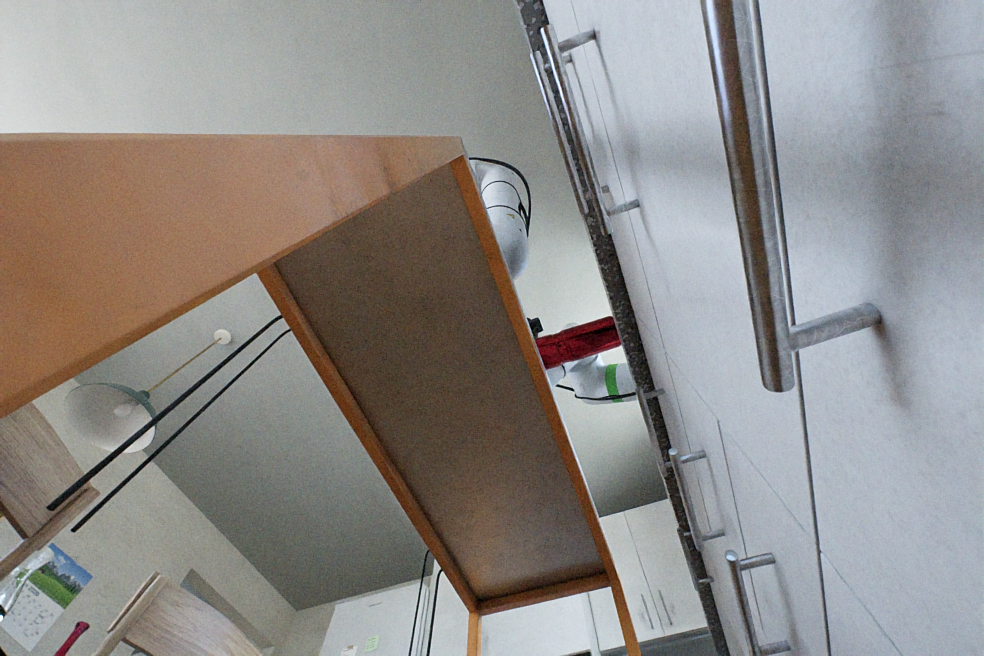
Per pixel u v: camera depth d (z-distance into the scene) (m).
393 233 0.662
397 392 0.783
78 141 0.052
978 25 0.093
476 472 0.865
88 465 2.403
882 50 0.118
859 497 0.214
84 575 2.207
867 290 0.157
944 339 0.132
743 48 0.118
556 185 2.061
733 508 0.487
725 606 0.849
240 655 0.973
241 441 2.687
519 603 1.005
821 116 0.149
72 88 1.864
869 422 0.184
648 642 2.043
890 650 0.238
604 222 0.428
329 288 0.698
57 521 0.723
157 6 1.745
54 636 2.003
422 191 0.636
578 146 0.400
